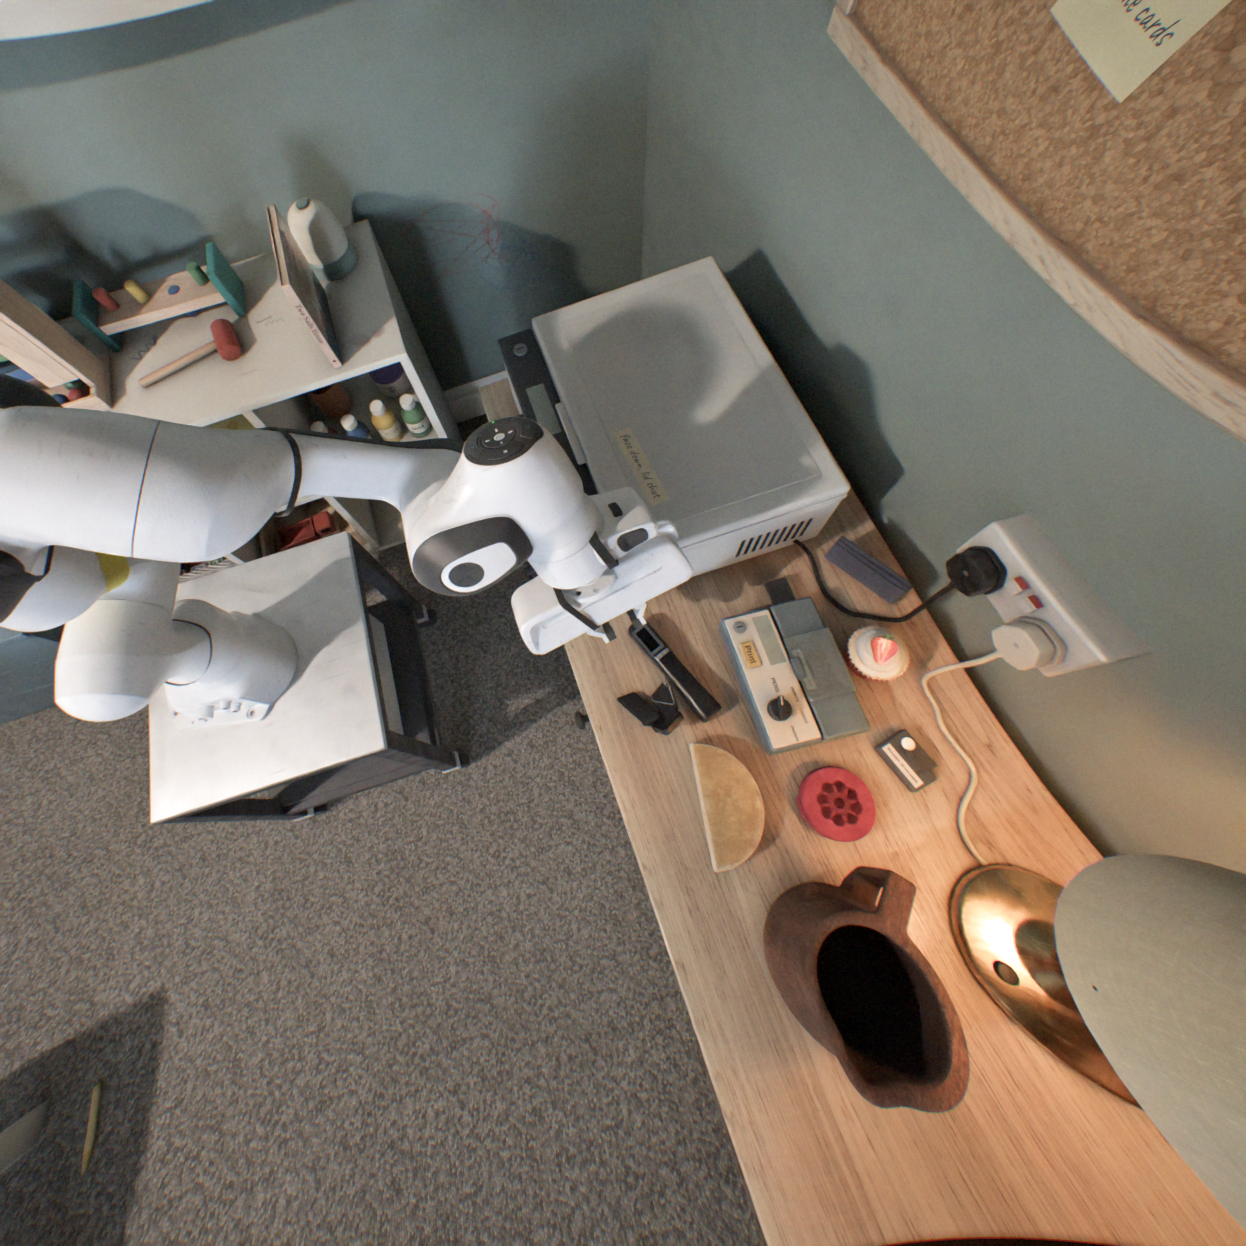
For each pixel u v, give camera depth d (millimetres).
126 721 1762
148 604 815
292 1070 1410
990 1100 708
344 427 1411
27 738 1784
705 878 794
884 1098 573
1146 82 492
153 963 1526
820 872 781
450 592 611
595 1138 1303
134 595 806
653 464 839
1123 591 622
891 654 799
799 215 904
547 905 1451
